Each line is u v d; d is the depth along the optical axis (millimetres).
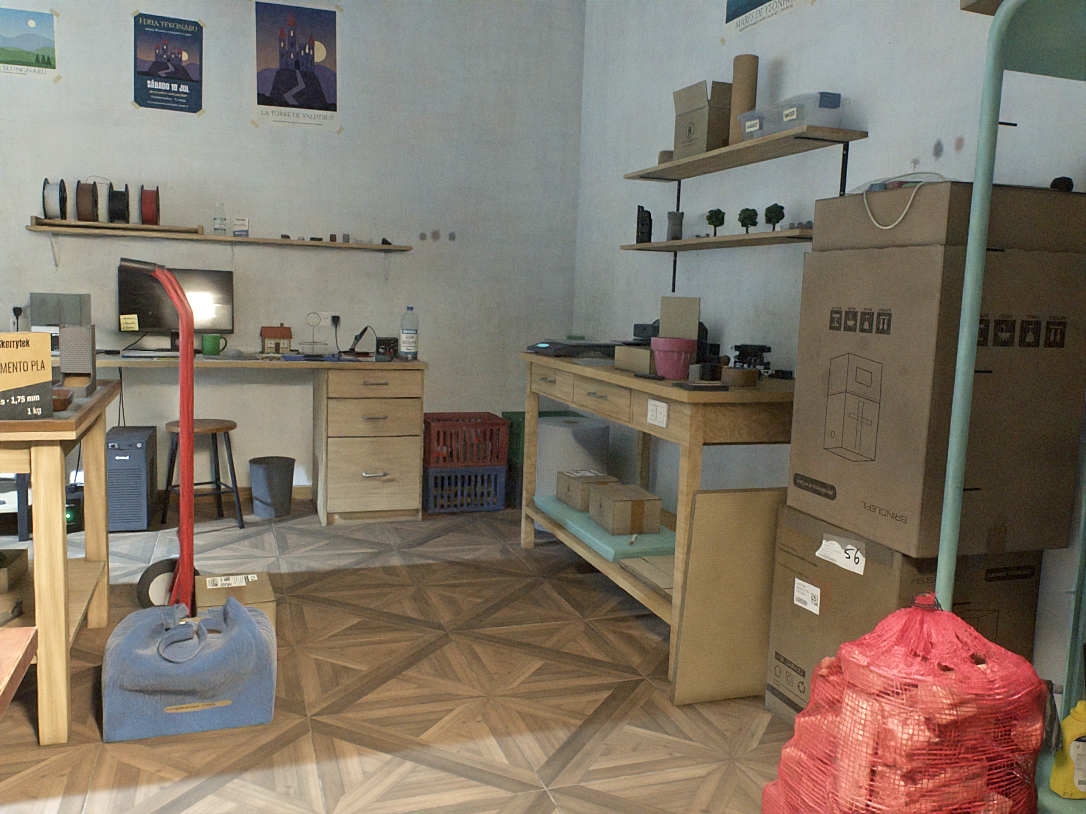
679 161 3370
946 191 1835
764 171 3228
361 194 4560
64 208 4045
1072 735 1785
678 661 2403
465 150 4705
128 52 4141
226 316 4286
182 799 1918
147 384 4344
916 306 1897
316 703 2378
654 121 4055
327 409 4213
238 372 4474
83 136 4124
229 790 1958
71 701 2342
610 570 3000
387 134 4565
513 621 3020
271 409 4549
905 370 1931
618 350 3093
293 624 2923
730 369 2575
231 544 3789
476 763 2105
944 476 1897
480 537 4035
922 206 1899
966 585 2035
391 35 4510
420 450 4234
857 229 2099
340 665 2620
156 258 4287
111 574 3352
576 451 4100
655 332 3406
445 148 4669
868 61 2704
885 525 1991
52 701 2110
